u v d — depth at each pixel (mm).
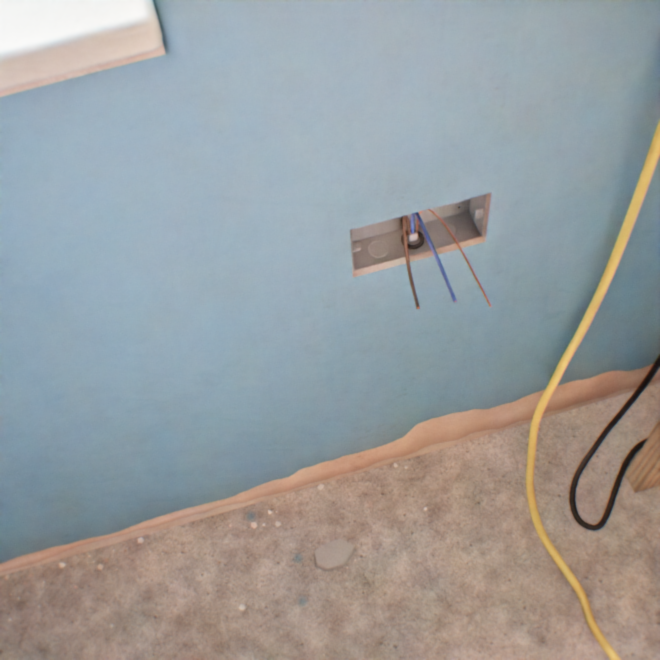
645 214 1076
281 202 893
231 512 1378
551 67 849
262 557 1343
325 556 1331
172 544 1358
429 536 1348
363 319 1086
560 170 970
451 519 1358
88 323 954
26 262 860
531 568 1318
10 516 1219
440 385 1259
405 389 1241
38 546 1307
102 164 793
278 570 1333
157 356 1032
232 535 1361
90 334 969
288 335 1069
